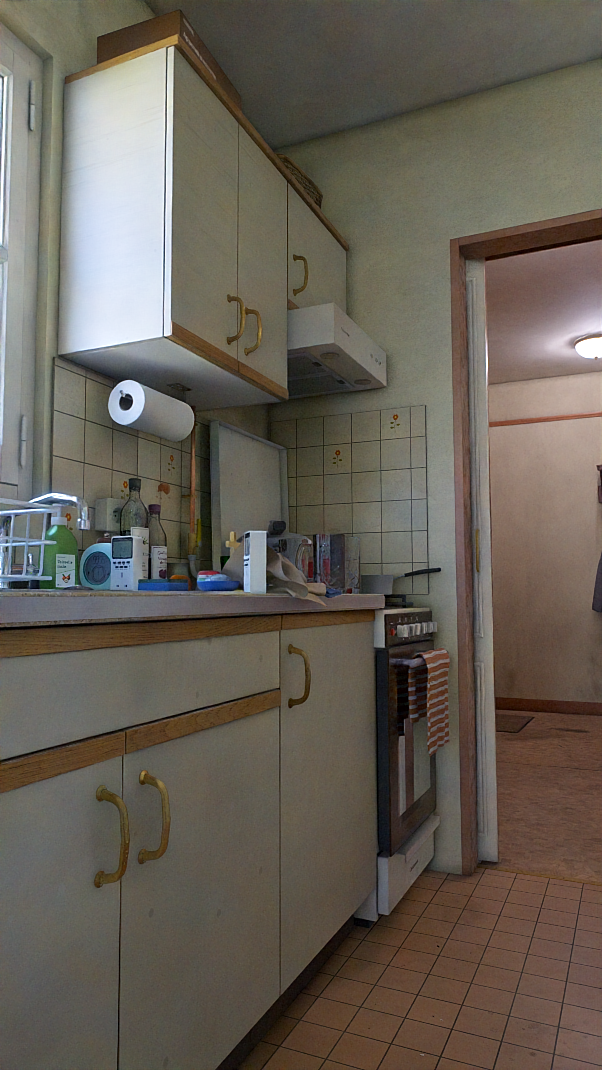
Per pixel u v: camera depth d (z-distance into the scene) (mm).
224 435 2368
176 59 1688
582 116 2382
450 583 2453
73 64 1852
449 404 2498
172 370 1880
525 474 5865
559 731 4874
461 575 2439
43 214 1763
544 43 2308
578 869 2416
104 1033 963
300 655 1569
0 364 1642
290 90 2520
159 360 1801
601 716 5477
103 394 1895
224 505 2337
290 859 1490
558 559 5716
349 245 2696
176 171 1671
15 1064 827
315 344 2157
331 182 2745
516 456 5904
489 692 2505
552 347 5133
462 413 2486
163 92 1681
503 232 2461
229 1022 1251
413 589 2496
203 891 1192
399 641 2108
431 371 2532
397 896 2028
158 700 1098
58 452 1738
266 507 2609
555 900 2171
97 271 1725
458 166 2544
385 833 1984
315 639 1645
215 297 1812
